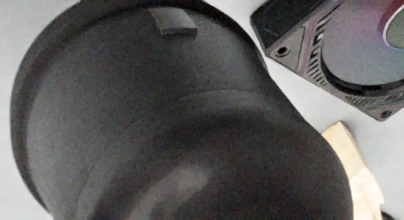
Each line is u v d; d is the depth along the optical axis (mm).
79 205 111
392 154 460
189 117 108
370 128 416
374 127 417
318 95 362
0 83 262
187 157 102
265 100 119
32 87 155
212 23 164
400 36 306
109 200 102
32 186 164
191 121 107
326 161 115
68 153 122
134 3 163
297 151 110
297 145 111
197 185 101
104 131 116
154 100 117
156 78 124
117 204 101
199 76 124
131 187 101
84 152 117
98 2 161
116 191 102
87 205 107
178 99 115
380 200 394
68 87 138
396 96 346
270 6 283
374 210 411
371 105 343
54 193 126
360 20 291
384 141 439
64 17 163
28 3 237
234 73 129
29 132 149
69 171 119
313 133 117
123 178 102
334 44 298
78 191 113
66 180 120
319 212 111
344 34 295
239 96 117
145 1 165
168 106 113
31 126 148
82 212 108
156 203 100
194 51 136
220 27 165
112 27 151
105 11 161
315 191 111
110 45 143
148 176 101
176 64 129
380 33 302
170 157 102
